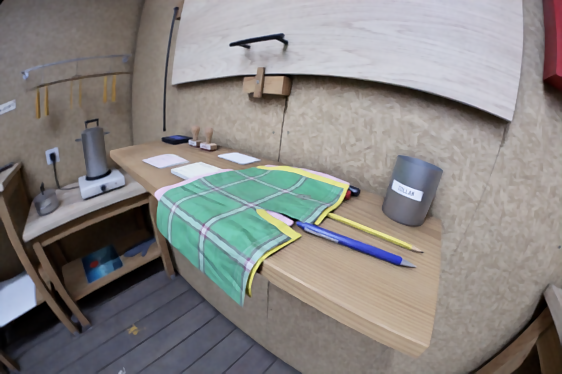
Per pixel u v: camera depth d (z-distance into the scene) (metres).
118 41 0.636
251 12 0.339
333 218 0.279
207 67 0.466
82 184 0.667
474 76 0.208
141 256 1.057
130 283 1.077
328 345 0.654
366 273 0.196
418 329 0.142
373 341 0.538
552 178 0.202
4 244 0.382
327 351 0.672
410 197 0.279
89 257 0.910
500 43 0.159
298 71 0.351
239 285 0.202
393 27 0.236
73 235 0.858
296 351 0.786
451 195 0.320
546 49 0.119
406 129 0.324
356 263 0.207
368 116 0.350
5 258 0.388
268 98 0.443
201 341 0.905
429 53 0.229
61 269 0.799
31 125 0.416
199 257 0.230
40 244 0.442
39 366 0.339
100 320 0.782
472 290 0.345
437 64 0.231
